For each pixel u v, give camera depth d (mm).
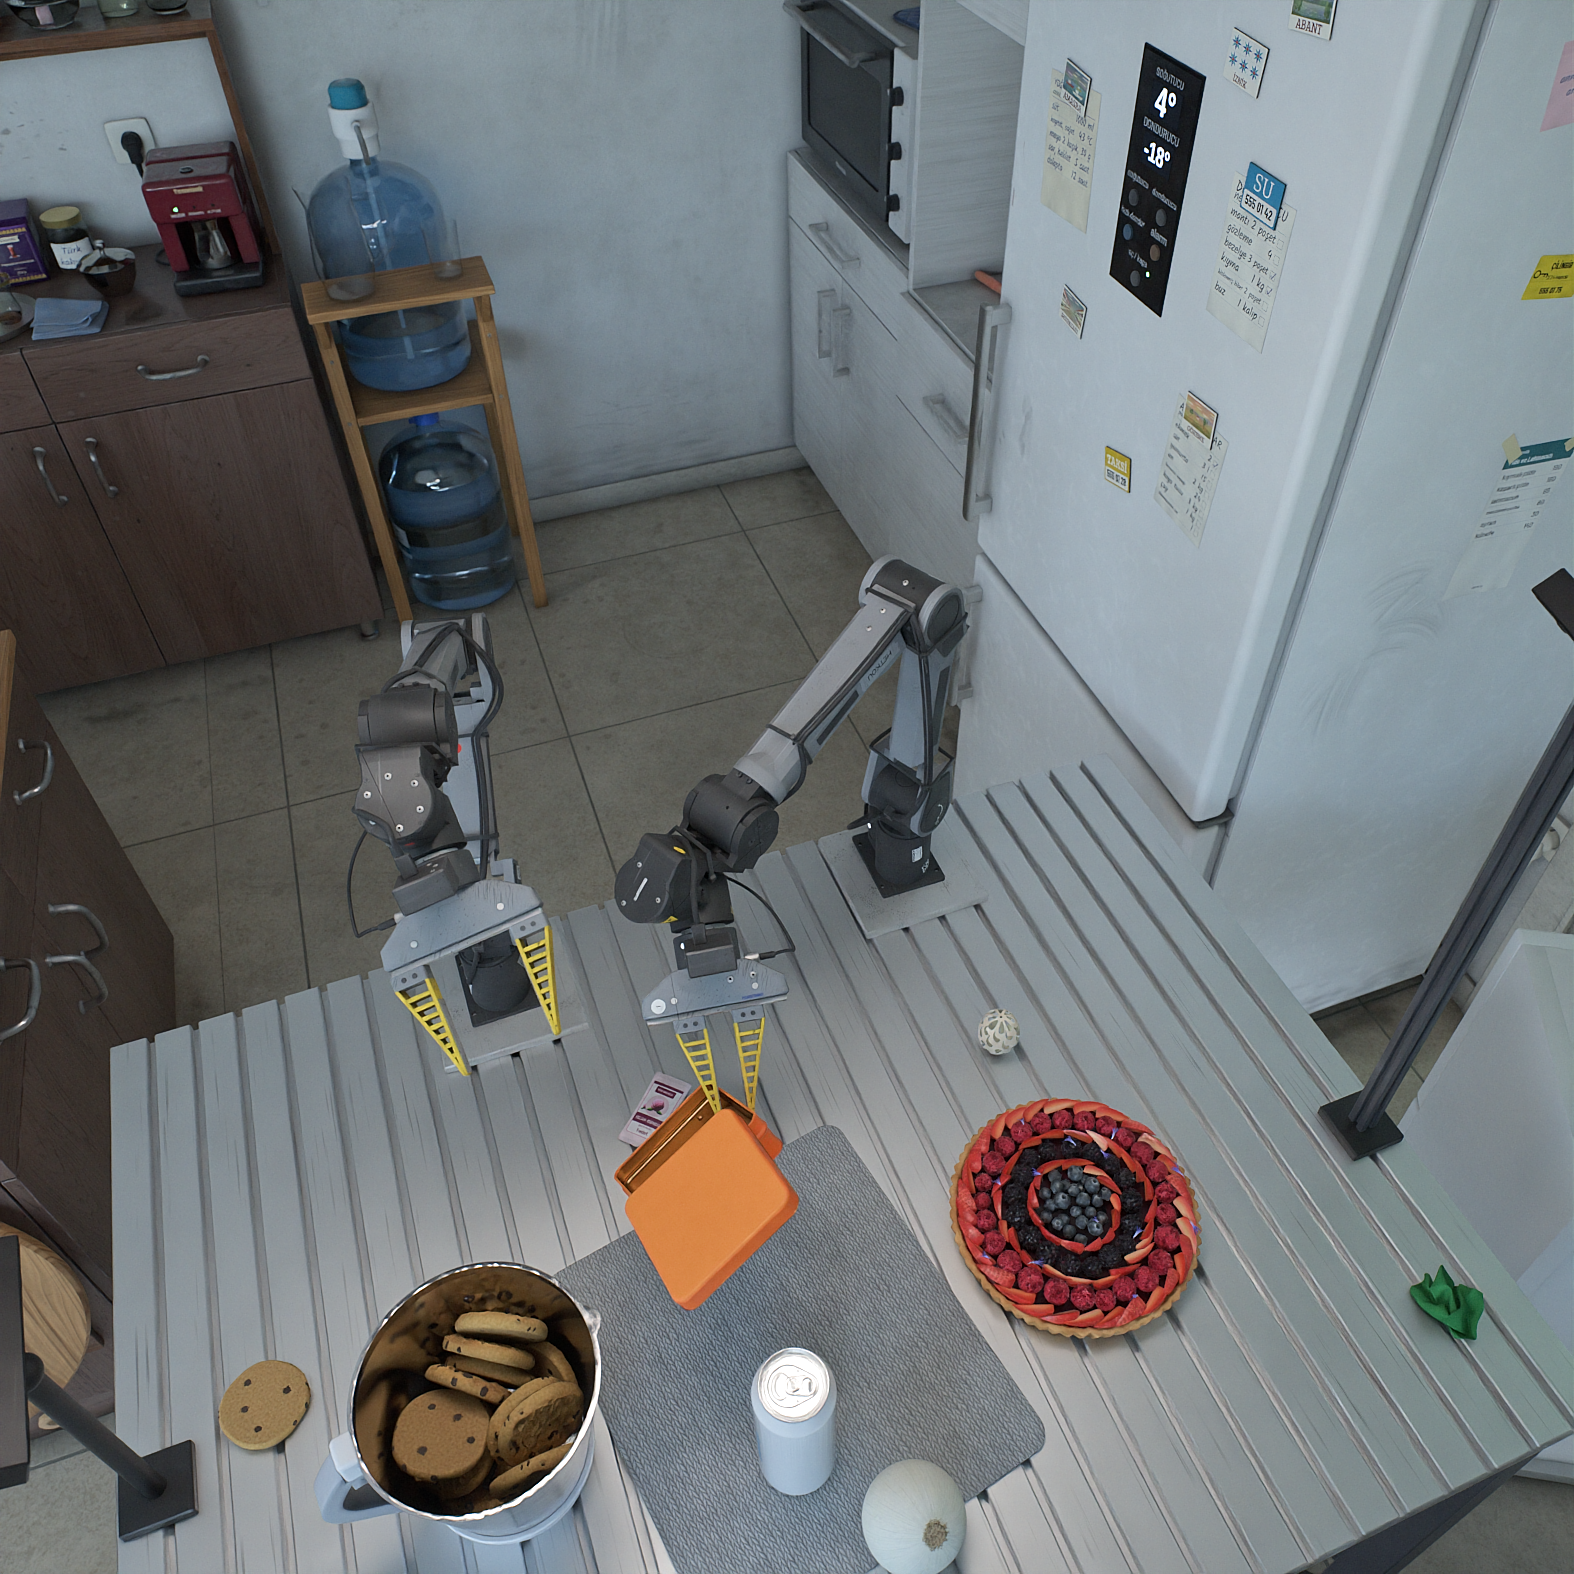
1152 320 1525
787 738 1203
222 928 2523
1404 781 1850
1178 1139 1323
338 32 2574
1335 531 1432
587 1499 1093
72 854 1976
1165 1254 1195
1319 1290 1215
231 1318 1201
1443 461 1417
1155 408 1566
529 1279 1046
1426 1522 1377
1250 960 1478
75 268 2588
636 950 1494
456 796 1353
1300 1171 1297
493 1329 1024
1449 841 2023
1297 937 2059
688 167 2993
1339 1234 1251
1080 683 1963
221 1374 1177
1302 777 1747
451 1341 1037
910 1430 1126
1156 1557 1060
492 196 2885
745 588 3264
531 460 3353
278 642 3128
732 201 3083
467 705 1358
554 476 3407
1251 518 1441
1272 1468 1106
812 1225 1257
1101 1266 1198
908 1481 1027
